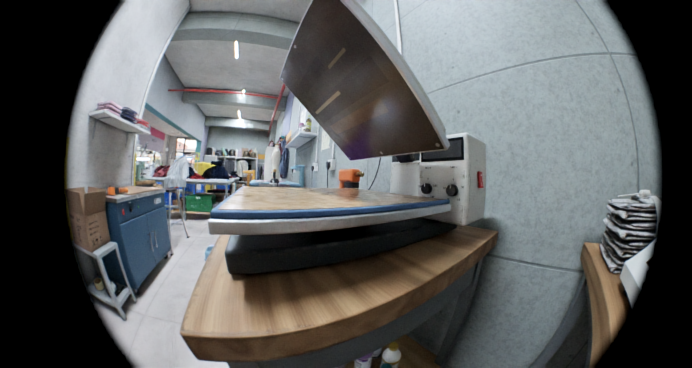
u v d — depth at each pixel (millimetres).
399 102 304
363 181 1092
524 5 251
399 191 538
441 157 383
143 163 1102
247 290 161
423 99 277
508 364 241
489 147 482
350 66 301
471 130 536
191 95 3106
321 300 173
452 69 580
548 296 246
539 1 189
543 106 316
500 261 416
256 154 7257
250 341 93
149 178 1743
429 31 652
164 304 470
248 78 3418
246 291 159
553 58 246
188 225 2068
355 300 178
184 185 2235
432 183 404
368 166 1053
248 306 134
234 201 185
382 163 945
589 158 203
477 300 449
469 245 343
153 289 510
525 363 188
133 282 323
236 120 6141
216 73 2856
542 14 209
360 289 202
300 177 2031
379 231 327
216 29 1342
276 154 2869
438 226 404
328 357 172
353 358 195
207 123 5412
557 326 171
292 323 127
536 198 347
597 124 167
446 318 533
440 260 284
